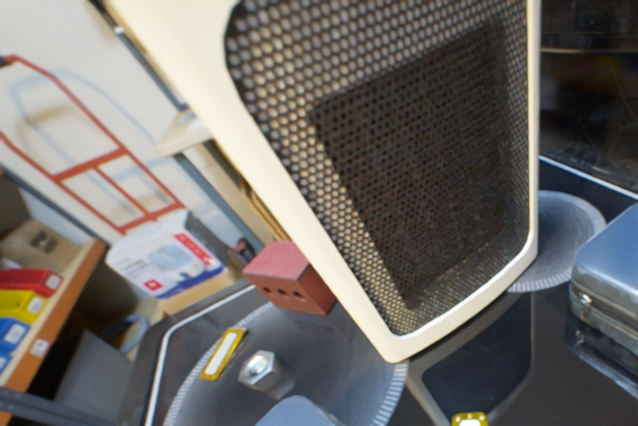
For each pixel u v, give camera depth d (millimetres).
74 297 1400
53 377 1526
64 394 1229
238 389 266
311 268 274
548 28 305
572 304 227
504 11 139
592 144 355
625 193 307
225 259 1714
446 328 239
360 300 182
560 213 312
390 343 220
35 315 1246
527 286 261
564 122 378
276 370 257
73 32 1305
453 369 227
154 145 1633
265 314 324
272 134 116
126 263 1463
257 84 105
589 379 199
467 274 222
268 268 281
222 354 293
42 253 1442
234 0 89
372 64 117
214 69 96
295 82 109
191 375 292
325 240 148
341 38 108
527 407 197
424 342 237
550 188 344
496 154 179
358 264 168
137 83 1473
